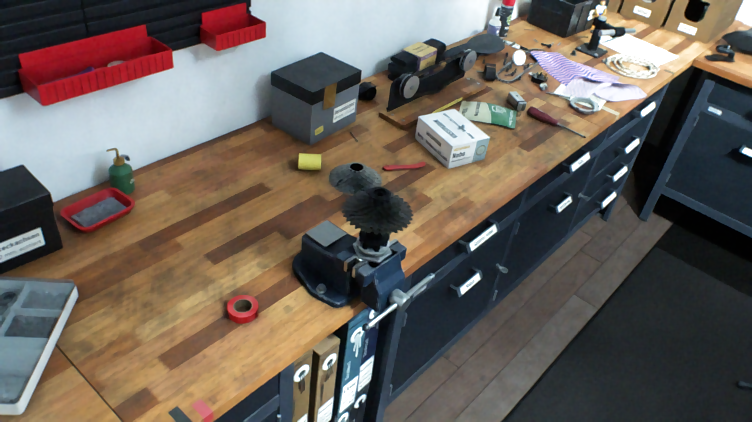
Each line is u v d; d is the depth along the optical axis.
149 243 1.355
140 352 1.132
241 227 1.431
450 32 2.408
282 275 1.326
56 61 1.258
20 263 1.254
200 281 1.285
